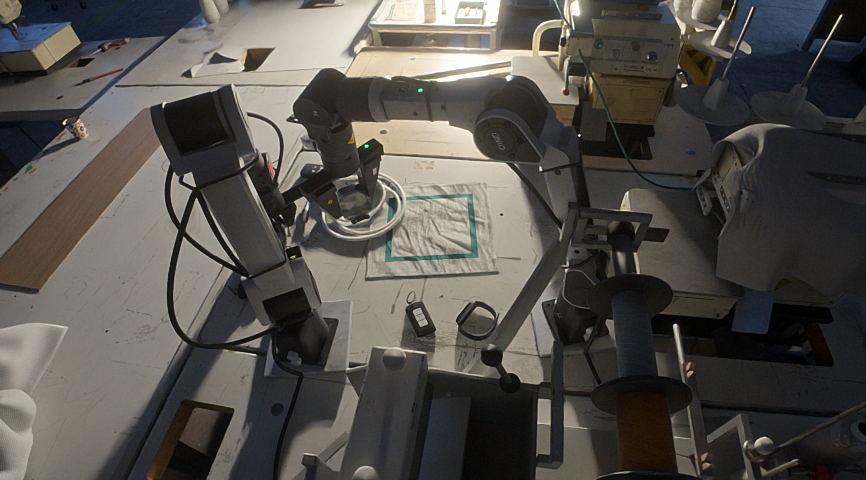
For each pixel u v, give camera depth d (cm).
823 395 65.1
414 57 140.4
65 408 70.5
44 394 72.2
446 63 136.9
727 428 48.8
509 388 50.5
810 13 339.8
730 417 64.1
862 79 258.7
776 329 78.4
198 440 141.4
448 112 49.7
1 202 107.1
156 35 359.7
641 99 101.6
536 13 344.1
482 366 56.9
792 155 57.3
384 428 43.6
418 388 46.3
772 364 69.1
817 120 77.5
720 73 277.1
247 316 80.0
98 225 99.3
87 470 63.8
